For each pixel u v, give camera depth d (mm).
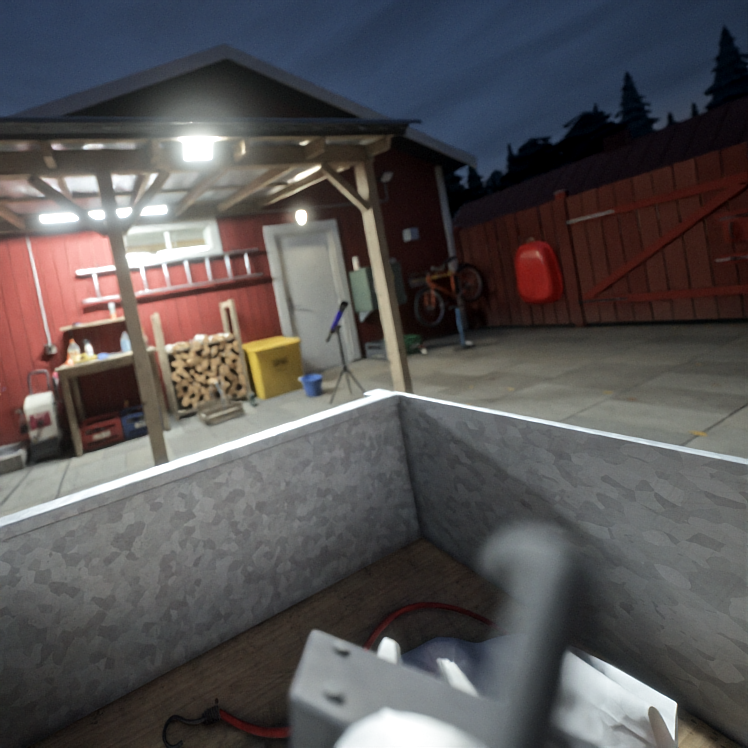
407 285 4621
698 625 307
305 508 534
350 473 564
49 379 3162
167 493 466
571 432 369
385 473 588
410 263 4652
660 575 325
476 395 2343
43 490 2173
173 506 468
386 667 108
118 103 3356
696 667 314
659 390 1887
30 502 2033
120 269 1689
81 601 426
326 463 550
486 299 4628
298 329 4073
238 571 495
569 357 2773
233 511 496
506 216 4212
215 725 386
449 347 4026
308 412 2679
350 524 561
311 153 2014
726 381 1839
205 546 480
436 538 579
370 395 615
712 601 297
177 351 3369
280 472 522
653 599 333
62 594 420
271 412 2866
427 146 4385
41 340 3152
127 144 1729
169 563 463
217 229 3731
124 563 444
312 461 541
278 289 3951
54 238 3217
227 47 3492
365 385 3121
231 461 490
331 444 554
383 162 4558
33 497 2096
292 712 90
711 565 293
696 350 2378
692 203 2891
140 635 448
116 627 439
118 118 1408
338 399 2861
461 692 99
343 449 561
